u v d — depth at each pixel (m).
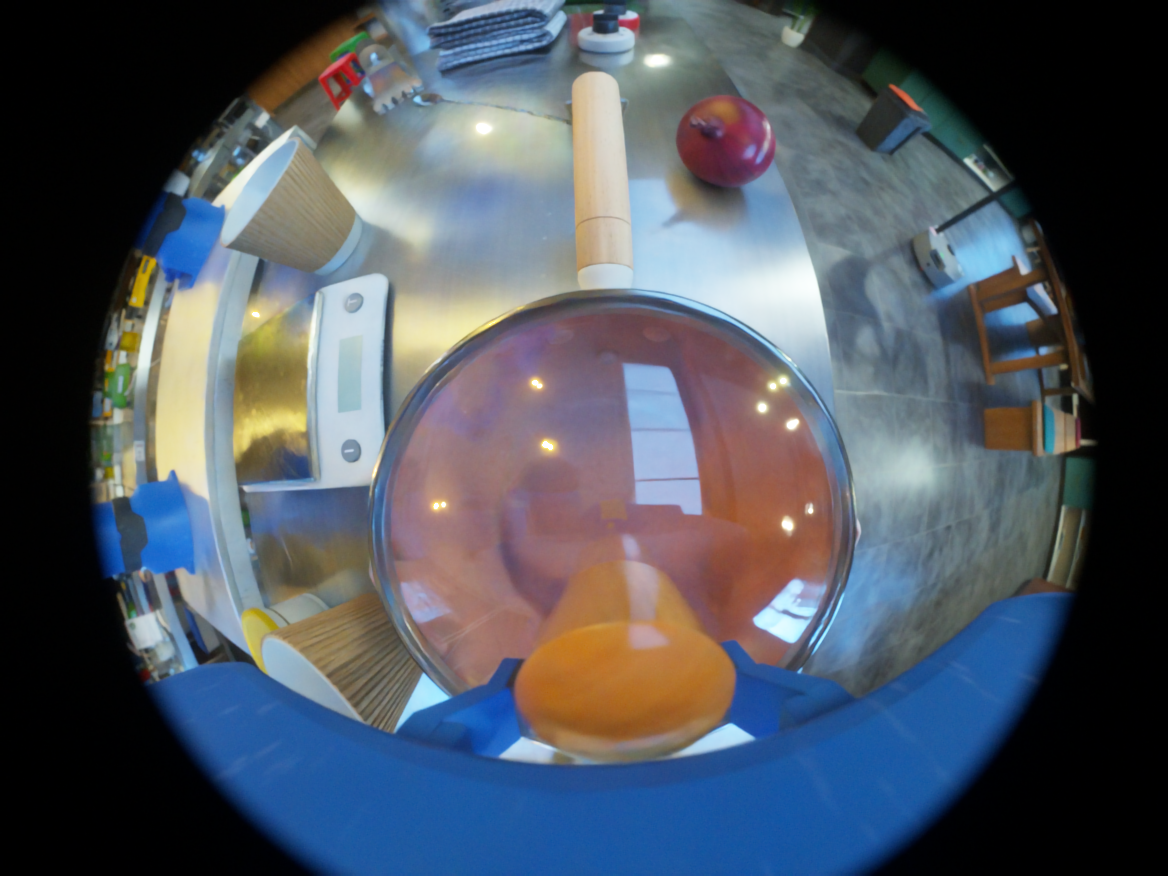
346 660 0.108
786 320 0.181
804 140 0.864
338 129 0.183
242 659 1.208
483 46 0.147
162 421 0.201
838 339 0.932
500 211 0.185
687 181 0.177
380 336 0.182
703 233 0.180
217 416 0.213
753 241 0.178
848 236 0.896
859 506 0.959
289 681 0.107
